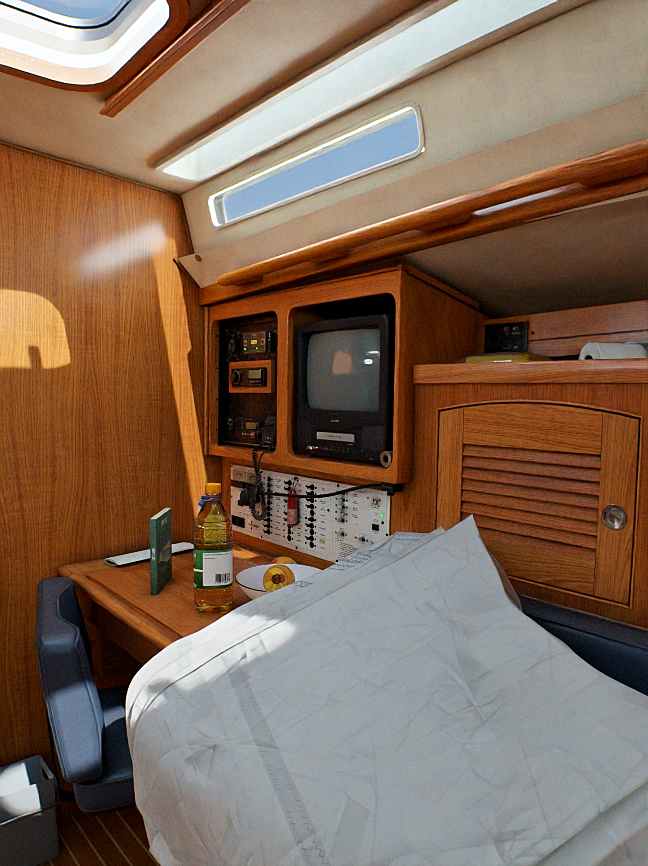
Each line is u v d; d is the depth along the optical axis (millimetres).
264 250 1611
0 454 1556
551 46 944
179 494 1920
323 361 1574
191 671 933
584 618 1055
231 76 1169
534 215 1043
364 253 1353
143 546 1846
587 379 1069
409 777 672
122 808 1224
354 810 653
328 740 744
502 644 821
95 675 1762
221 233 1757
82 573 1609
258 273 1556
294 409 1692
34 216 1574
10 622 1593
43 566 1646
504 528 1219
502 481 1218
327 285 1511
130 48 1097
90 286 1689
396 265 1332
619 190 922
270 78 1169
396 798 655
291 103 1367
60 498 1668
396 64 1125
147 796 876
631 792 593
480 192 1029
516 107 1019
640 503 1012
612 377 1034
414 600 930
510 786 630
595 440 1069
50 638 1139
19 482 1592
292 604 1034
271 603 1073
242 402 1912
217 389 1974
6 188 1522
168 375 1870
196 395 1940
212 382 1960
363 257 1357
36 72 1150
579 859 552
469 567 966
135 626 1276
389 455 1378
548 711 704
